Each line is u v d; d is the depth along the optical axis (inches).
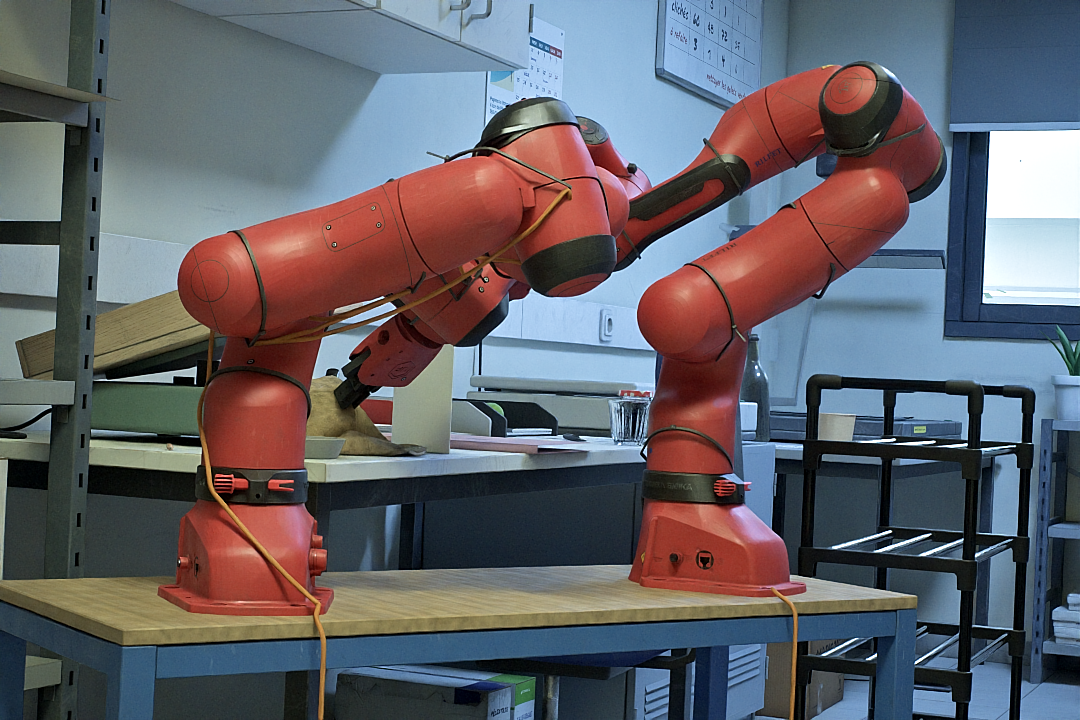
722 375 92.17
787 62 249.36
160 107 122.45
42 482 98.06
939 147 91.45
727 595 87.23
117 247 117.54
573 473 120.54
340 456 96.57
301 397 77.89
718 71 221.93
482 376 160.45
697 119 217.75
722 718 101.96
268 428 76.66
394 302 95.98
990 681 220.10
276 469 77.41
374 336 97.57
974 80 236.59
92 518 117.63
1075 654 217.94
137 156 120.41
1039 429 234.53
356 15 124.61
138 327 100.00
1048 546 233.70
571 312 183.95
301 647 71.67
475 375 160.88
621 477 128.26
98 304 117.34
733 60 226.84
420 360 98.87
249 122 132.10
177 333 98.98
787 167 94.41
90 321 92.34
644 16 201.04
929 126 90.33
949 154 240.11
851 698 203.37
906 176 90.37
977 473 109.08
